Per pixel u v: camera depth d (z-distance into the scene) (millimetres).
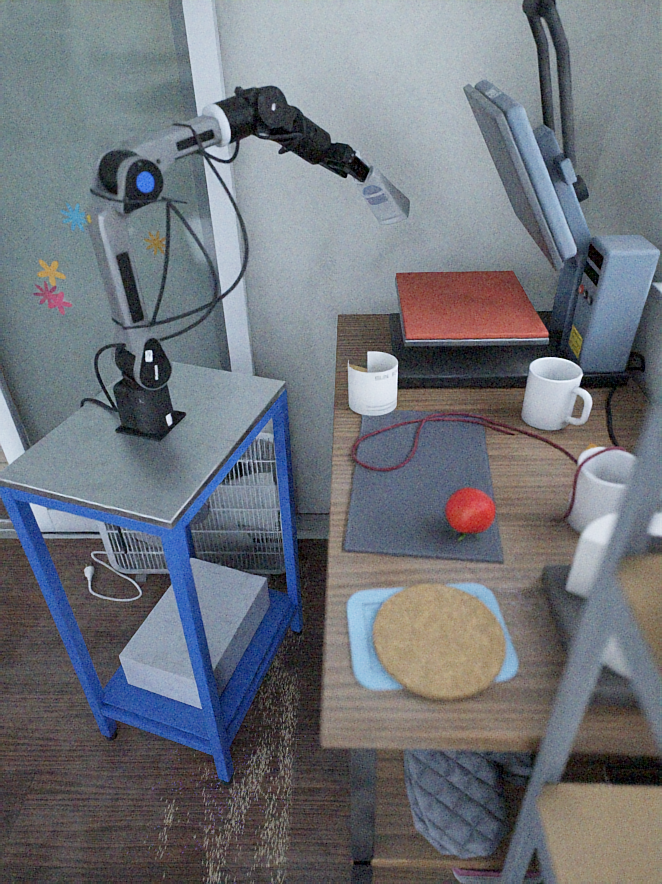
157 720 1316
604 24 1257
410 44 1282
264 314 1632
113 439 1068
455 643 698
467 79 1315
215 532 1716
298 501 2009
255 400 1162
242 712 1341
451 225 1487
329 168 1143
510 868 670
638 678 367
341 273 1562
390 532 852
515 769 895
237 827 1285
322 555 1885
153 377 1005
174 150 900
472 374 1144
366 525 864
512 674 676
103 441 1064
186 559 966
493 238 1503
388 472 958
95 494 952
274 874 1218
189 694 1310
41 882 1220
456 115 1353
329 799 1323
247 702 1359
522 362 1176
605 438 1027
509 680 674
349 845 1254
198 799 1330
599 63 1295
